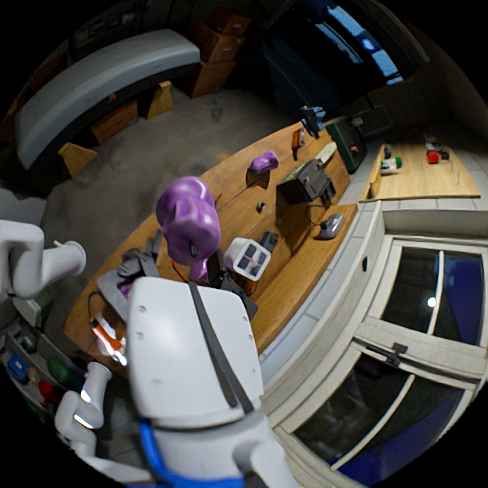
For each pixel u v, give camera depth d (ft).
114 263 1.386
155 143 3.764
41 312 1.528
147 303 0.275
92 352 1.123
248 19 1.213
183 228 0.463
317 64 8.012
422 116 2.705
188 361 0.228
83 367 2.458
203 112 4.336
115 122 2.594
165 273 1.694
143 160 3.671
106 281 0.276
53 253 0.678
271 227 2.375
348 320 1.709
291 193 2.266
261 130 5.517
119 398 1.816
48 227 2.191
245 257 1.783
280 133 2.373
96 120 1.978
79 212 2.821
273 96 5.714
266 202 2.307
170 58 1.615
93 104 1.289
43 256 0.556
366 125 5.562
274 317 1.846
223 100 4.611
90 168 2.825
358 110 5.223
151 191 3.915
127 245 1.460
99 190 3.103
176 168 4.197
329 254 2.107
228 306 0.410
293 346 1.509
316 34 9.714
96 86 1.003
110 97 1.521
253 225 2.225
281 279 2.348
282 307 1.901
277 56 5.727
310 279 1.977
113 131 2.850
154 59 1.399
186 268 1.816
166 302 0.305
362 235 2.095
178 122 3.994
